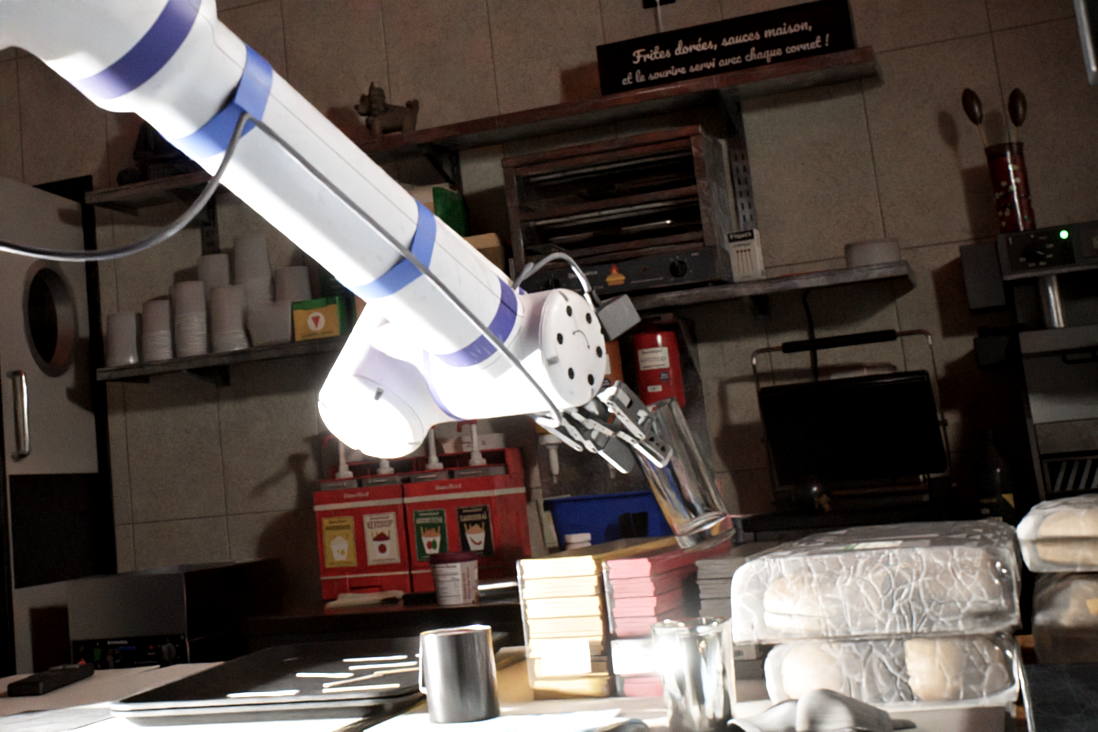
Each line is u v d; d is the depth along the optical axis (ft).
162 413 15.070
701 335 13.058
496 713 4.932
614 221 13.379
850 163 12.746
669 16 13.526
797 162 12.921
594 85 13.722
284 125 3.592
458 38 14.311
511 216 12.835
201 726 5.378
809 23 12.382
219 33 3.474
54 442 14.443
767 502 12.667
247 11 15.264
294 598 14.255
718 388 12.945
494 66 14.131
